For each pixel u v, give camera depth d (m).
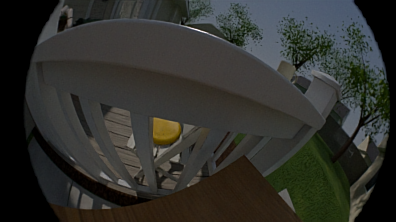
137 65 0.055
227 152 1.182
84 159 0.238
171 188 0.649
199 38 0.053
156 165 0.426
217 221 0.069
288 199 0.737
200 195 0.092
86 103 0.105
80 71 0.072
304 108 0.103
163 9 1.954
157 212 0.061
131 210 0.050
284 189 0.872
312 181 1.031
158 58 0.056
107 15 0.755
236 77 0.070
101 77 0.091
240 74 0.069
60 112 0.109
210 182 0.110
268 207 0.089
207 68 0.064
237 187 0.113
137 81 0.108
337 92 0.130
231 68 0.066
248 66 0.066
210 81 0.070
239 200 0.096
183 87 0.123
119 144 0.731
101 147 0.177
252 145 0.242
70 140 0.160
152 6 1.451
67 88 0.072
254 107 0.155
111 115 0.918
